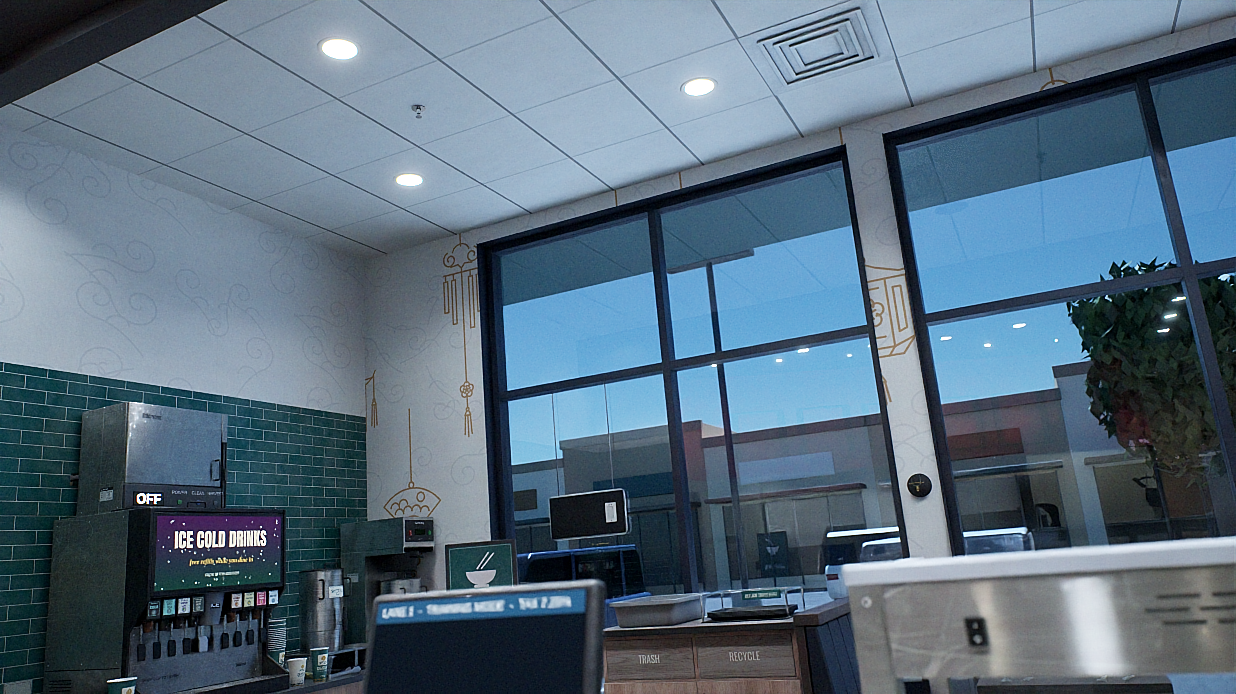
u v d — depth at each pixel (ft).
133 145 14.917
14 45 10.337
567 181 17.718
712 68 14.030
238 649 13.981
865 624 3.165
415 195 17.777
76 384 14.267
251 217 18.175
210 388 16.566
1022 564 2.966
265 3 11.587
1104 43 14.286
